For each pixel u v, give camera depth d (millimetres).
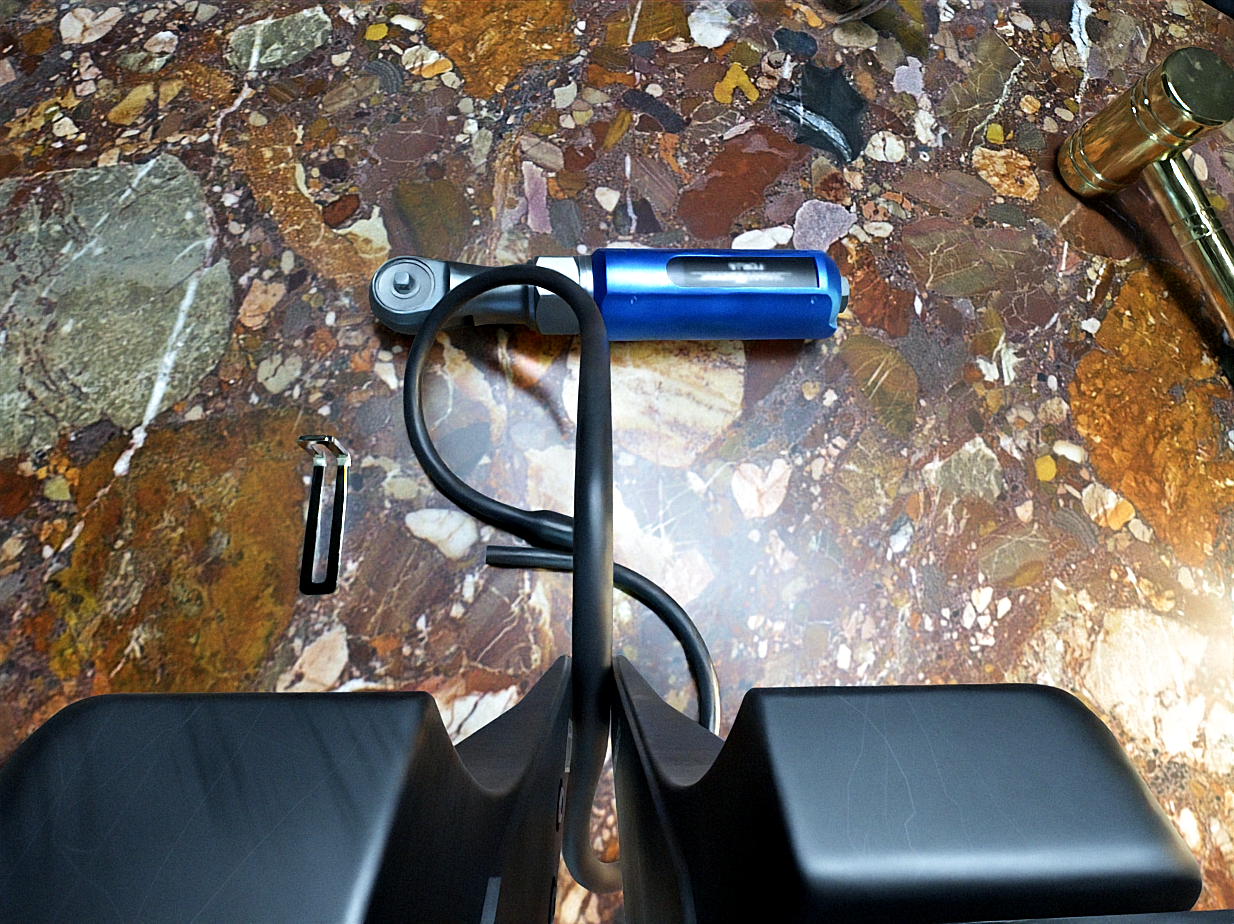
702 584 293
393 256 329
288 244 325
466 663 270
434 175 348
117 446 282
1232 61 464
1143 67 449
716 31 410
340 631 269
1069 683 298
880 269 363
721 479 311
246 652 262
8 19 349
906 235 374
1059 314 368
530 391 314
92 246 312
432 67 373
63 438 281
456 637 273
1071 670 300
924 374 344
